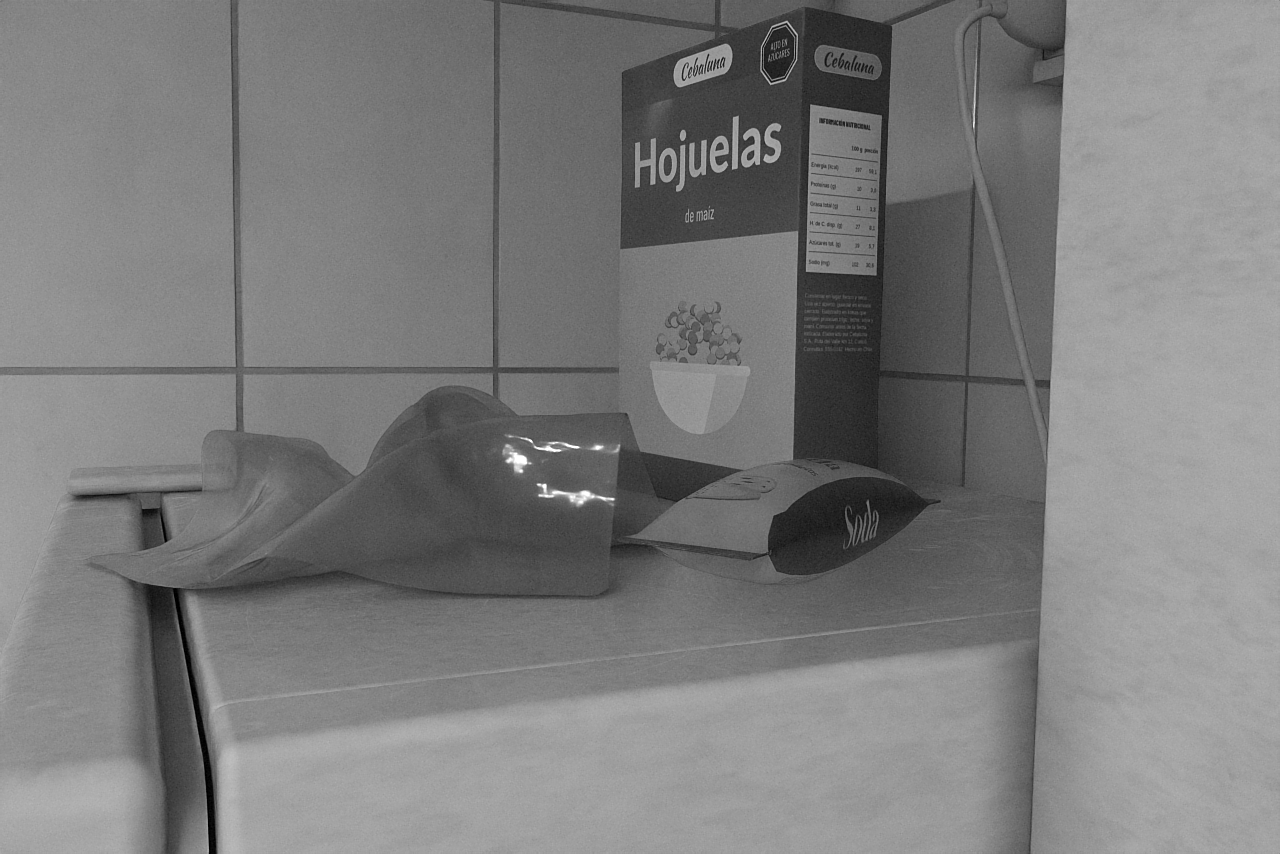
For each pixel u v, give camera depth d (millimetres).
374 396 908
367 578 495
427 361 924
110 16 810
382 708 325
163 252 836
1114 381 357
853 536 498
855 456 656
